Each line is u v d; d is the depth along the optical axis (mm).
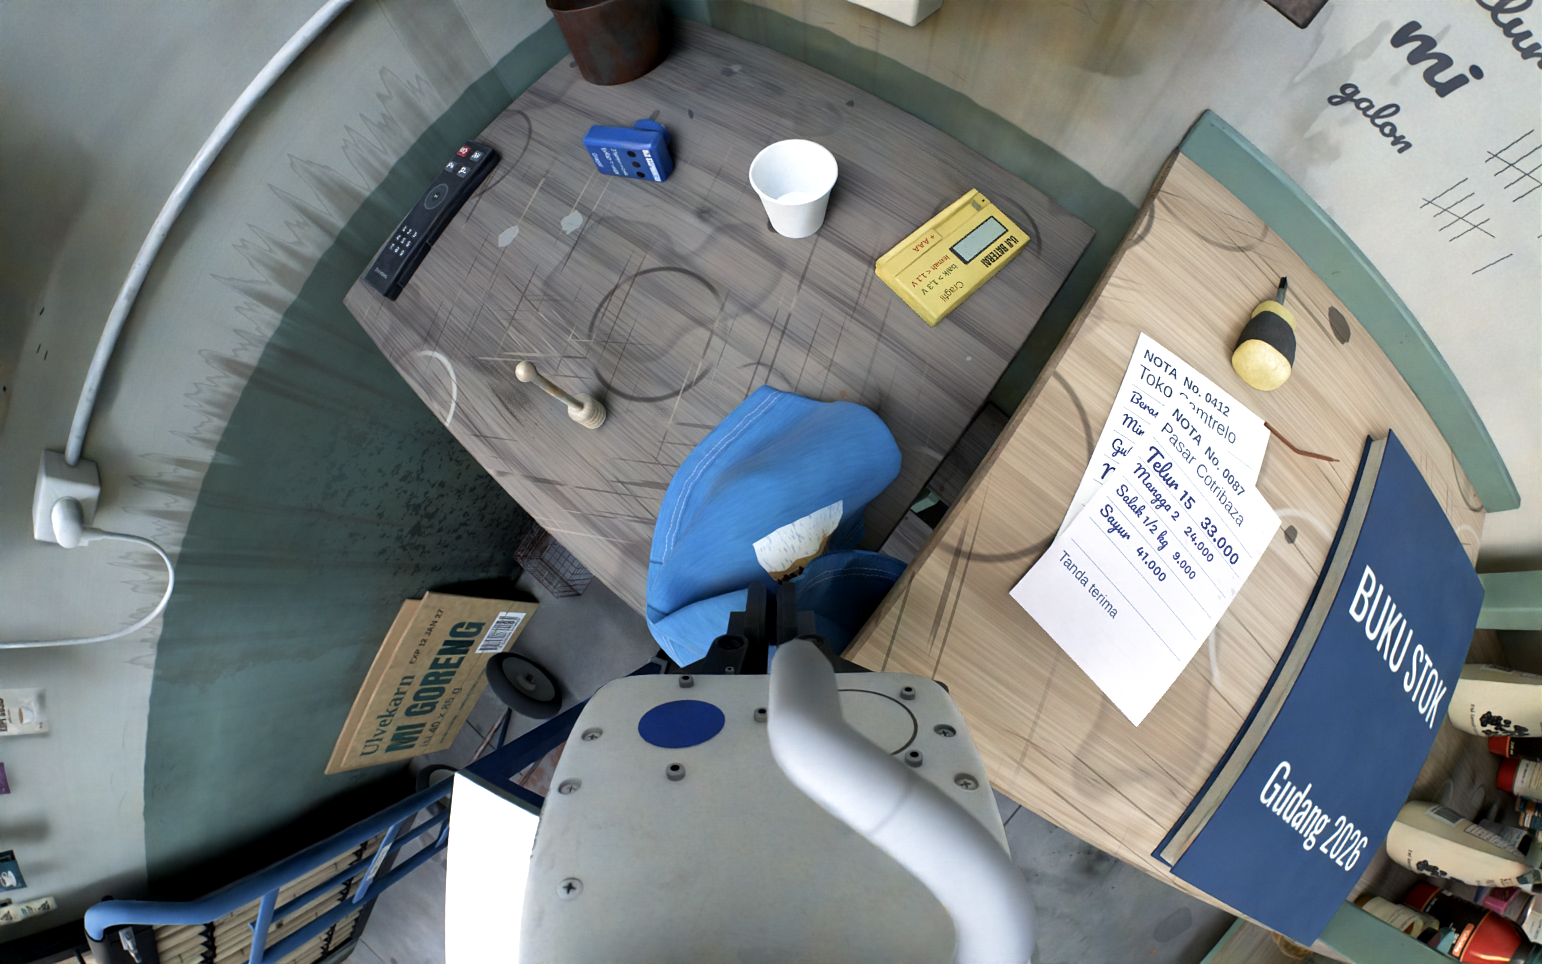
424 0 274
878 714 123
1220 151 256
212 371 293
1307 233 251
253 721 494
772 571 271
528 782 1105
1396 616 210
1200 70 226
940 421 384
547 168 423
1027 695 231
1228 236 271
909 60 374
